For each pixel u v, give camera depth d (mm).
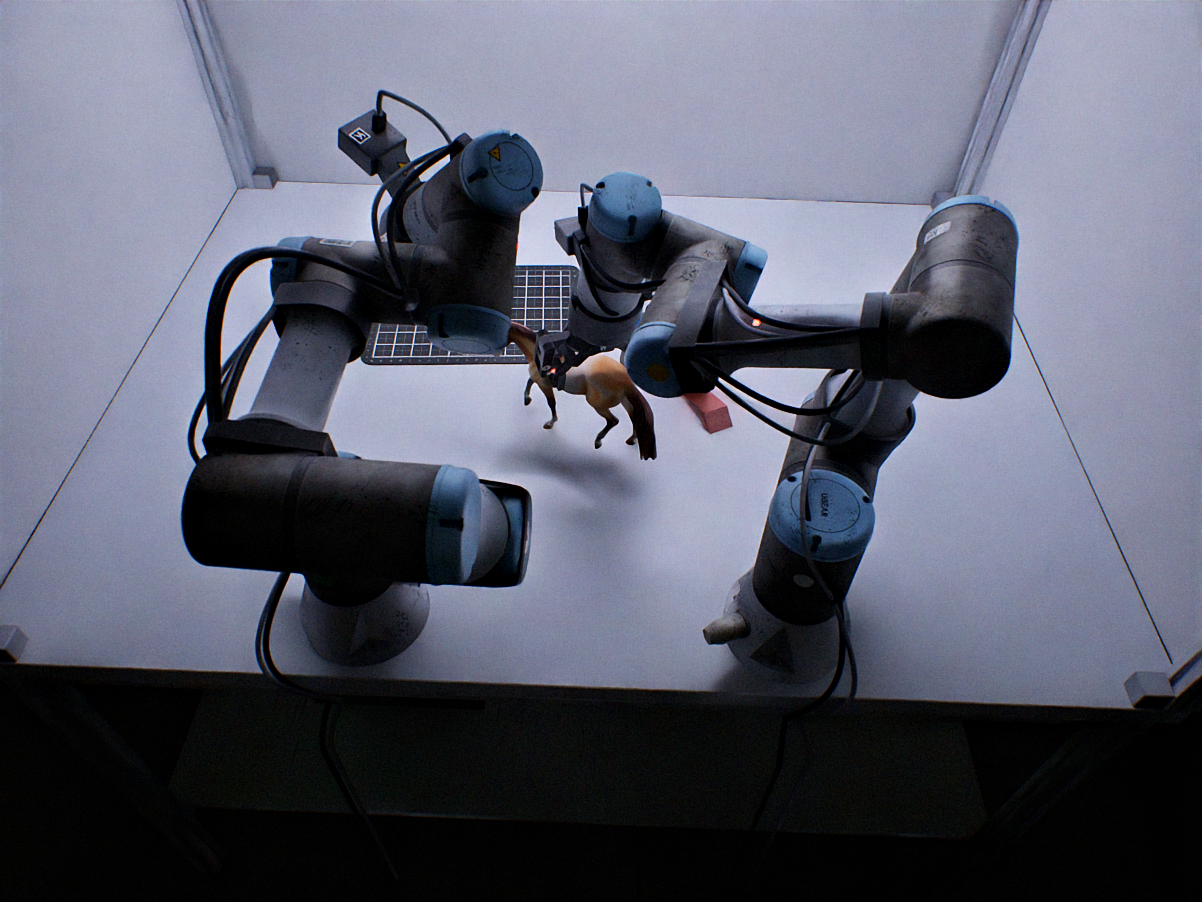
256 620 894
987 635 900
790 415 1112
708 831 1461
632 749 1319
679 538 976
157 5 1177
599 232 750
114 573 929
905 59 1280
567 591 926
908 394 754
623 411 1111
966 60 1278
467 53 1295
